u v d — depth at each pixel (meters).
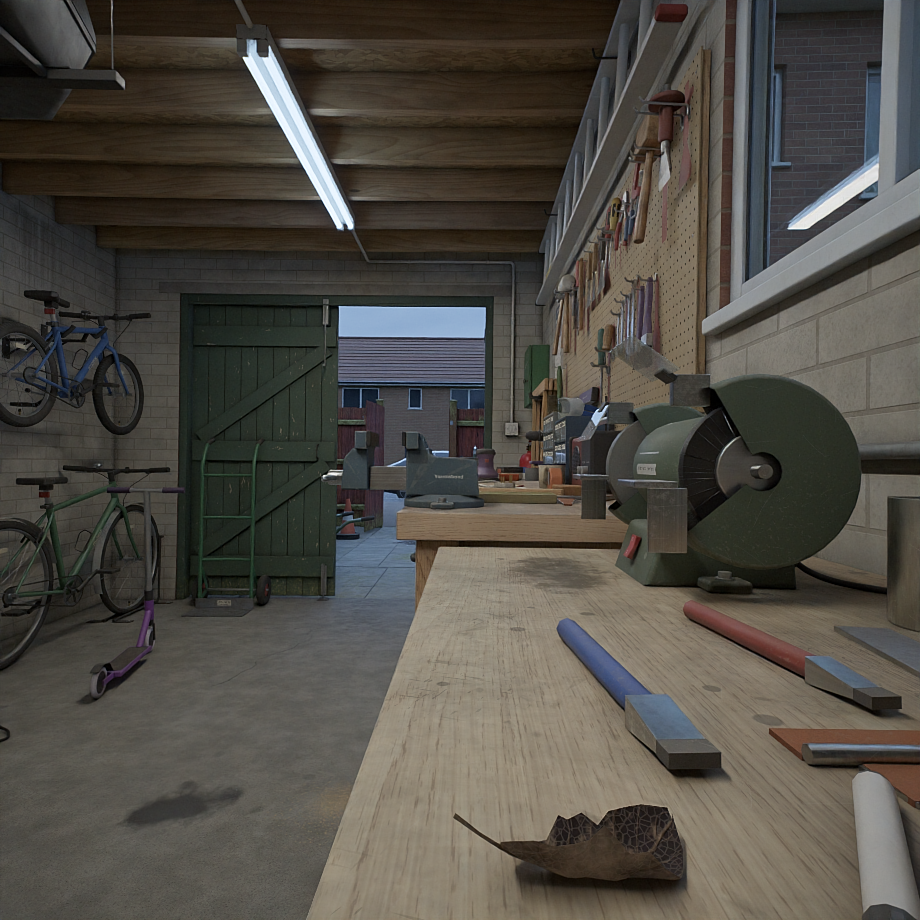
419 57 2.401
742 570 0.653
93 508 4.108
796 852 0.211
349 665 2.950
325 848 1.571
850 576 0.739
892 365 0.745
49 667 2.920
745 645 0.436
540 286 4.293
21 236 3.457
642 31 1.620
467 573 0.720
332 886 0.191
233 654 3.109
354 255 4.318
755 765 0.270
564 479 1.926
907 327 0.722
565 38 2.074
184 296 4.346
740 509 0.565
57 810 1.747
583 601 0.581
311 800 1.787
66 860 1.534
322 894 0.187
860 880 0.188
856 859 0.209
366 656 3.087
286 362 4.396
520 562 0.800
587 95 2.472
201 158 2.914
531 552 0.896
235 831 1.642
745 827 0.225
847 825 0.228
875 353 0.776
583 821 0.213
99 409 3.642
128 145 2.908
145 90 2.503
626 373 1.883
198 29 2.096
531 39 2.077
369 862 0.202
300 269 4.323
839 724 0.315
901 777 0.258
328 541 4.377
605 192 2.335
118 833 1.638
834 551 0.856
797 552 0.564
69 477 3.863
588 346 2.491
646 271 1.686
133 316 3.700
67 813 1.731
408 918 0.178
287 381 4.369
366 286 4.311
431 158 2.883
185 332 4.343
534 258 4.295
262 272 4.328
